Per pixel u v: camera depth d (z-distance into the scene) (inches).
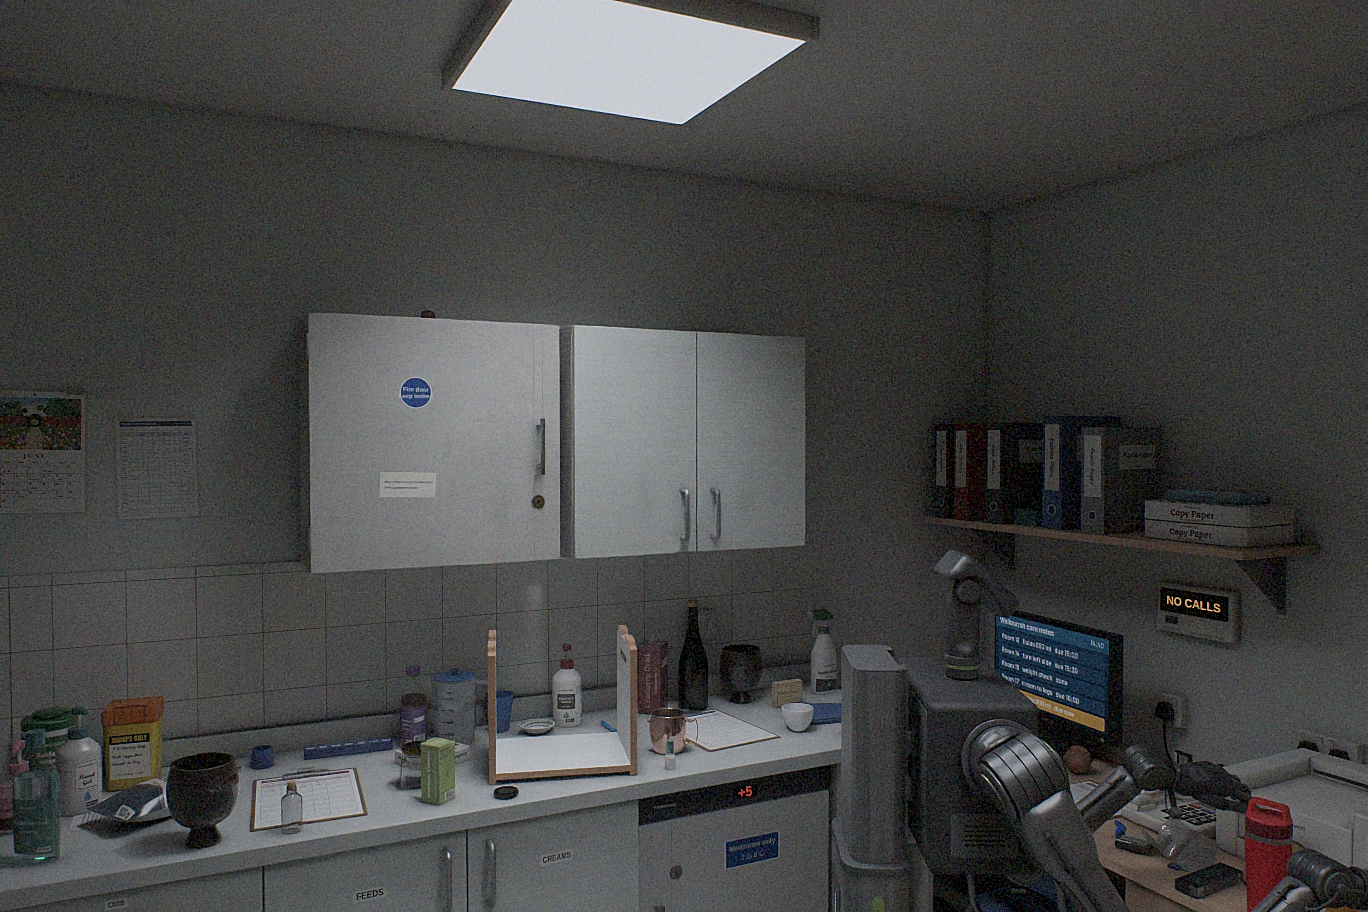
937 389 133.98
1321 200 95.81
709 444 104.23
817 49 79.44
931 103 92.29
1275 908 61.18
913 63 82.41
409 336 90.94
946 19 73.70
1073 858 58.28
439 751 81.97
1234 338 104.23
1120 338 117.39
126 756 85.27
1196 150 107.27
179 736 93.53
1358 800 83.80
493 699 86.78
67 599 89.02
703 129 100.09
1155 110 94.16
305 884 75.91
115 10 71.79
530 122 97.78
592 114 95.40
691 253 116.84
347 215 99.40
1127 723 117.06
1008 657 121.56
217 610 94.58
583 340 97.67
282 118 96.33
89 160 89.28
